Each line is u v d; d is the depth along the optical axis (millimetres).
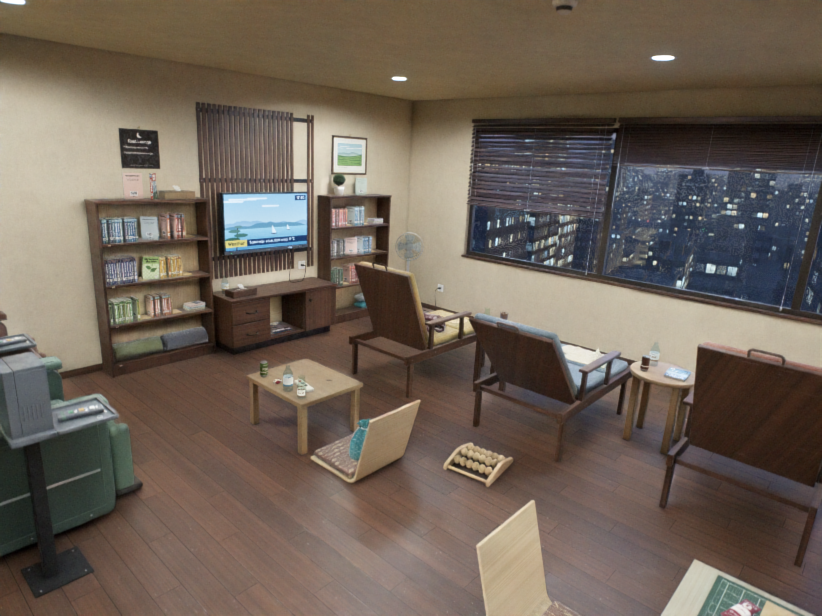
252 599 2244
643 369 3607
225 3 2562
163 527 2642
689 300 4714
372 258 6431
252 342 4976
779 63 3263
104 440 2544
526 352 3315
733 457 2907
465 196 6126
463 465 3267
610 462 3435
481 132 5826
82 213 4098
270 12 2687
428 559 2521
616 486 3177
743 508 3025
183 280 4769
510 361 3544
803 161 3985
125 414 3734
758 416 2680
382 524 2746
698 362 2743
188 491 2931
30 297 3963
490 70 4050
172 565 2405
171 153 4488
